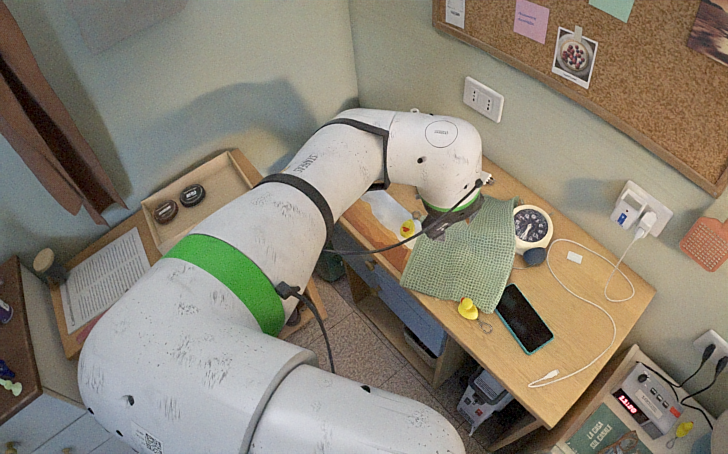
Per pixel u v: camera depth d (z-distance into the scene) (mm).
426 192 597
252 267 316
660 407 788
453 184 552
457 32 879
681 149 598
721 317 689
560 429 931
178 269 285
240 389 212
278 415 212
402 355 1507
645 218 708
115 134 923
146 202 1050
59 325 872
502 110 940
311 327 1627
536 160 943
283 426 208
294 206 390
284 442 202
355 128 532
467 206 638
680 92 544
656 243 763
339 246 1228
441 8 875
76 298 916
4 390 622
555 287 845
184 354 226
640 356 930
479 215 946
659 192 696
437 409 1407
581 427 822
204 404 206
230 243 317
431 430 212
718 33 436
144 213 1015
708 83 493
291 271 350
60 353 838
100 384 217
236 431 198
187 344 233
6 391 621
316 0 1087
